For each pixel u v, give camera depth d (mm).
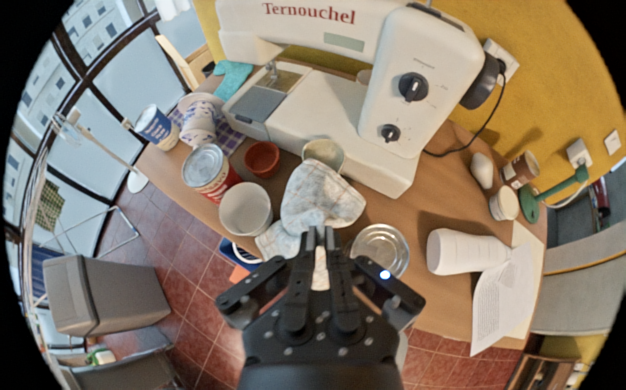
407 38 127
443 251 277
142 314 636
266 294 120
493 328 261
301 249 150
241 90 348
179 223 1090
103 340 670
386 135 253
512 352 743
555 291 573
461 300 291
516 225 340
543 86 184
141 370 440
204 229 1084
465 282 302
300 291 102
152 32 713
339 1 127
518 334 243
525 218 346
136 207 1114
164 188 356
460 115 446
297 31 179
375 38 154
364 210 348
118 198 1133
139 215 1094
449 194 362
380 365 53
